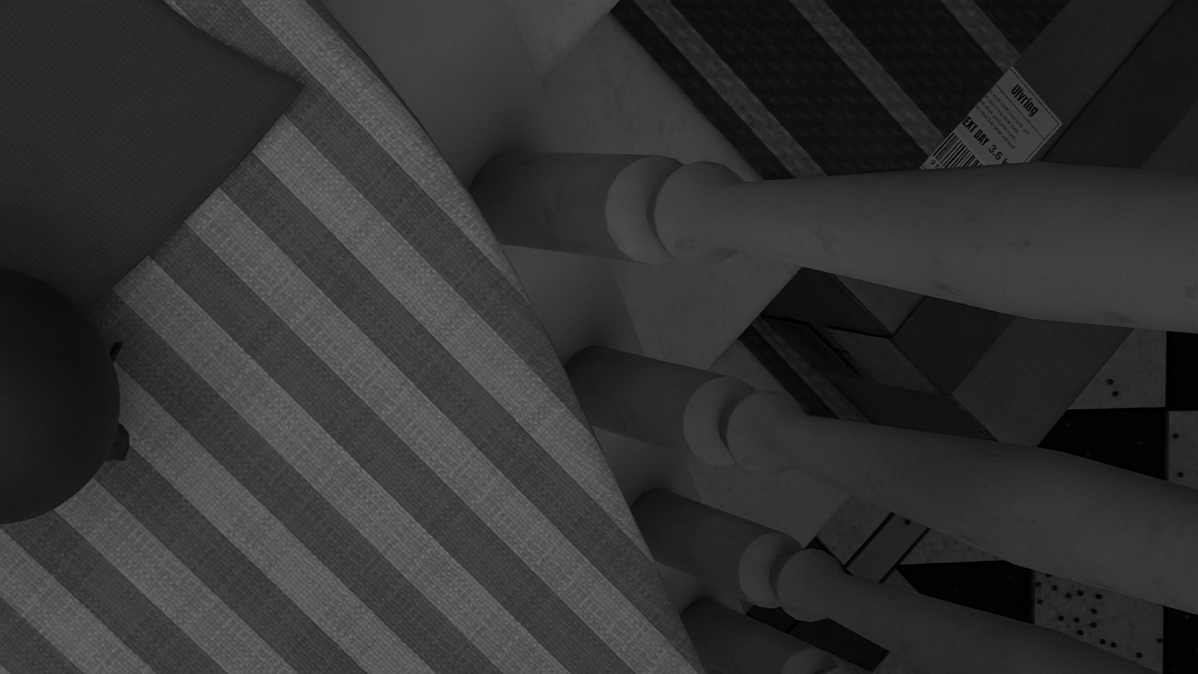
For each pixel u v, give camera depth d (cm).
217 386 51.0
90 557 50.6
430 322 52.0
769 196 52.5
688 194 56.6
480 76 67.4
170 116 49.9
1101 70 113.8
